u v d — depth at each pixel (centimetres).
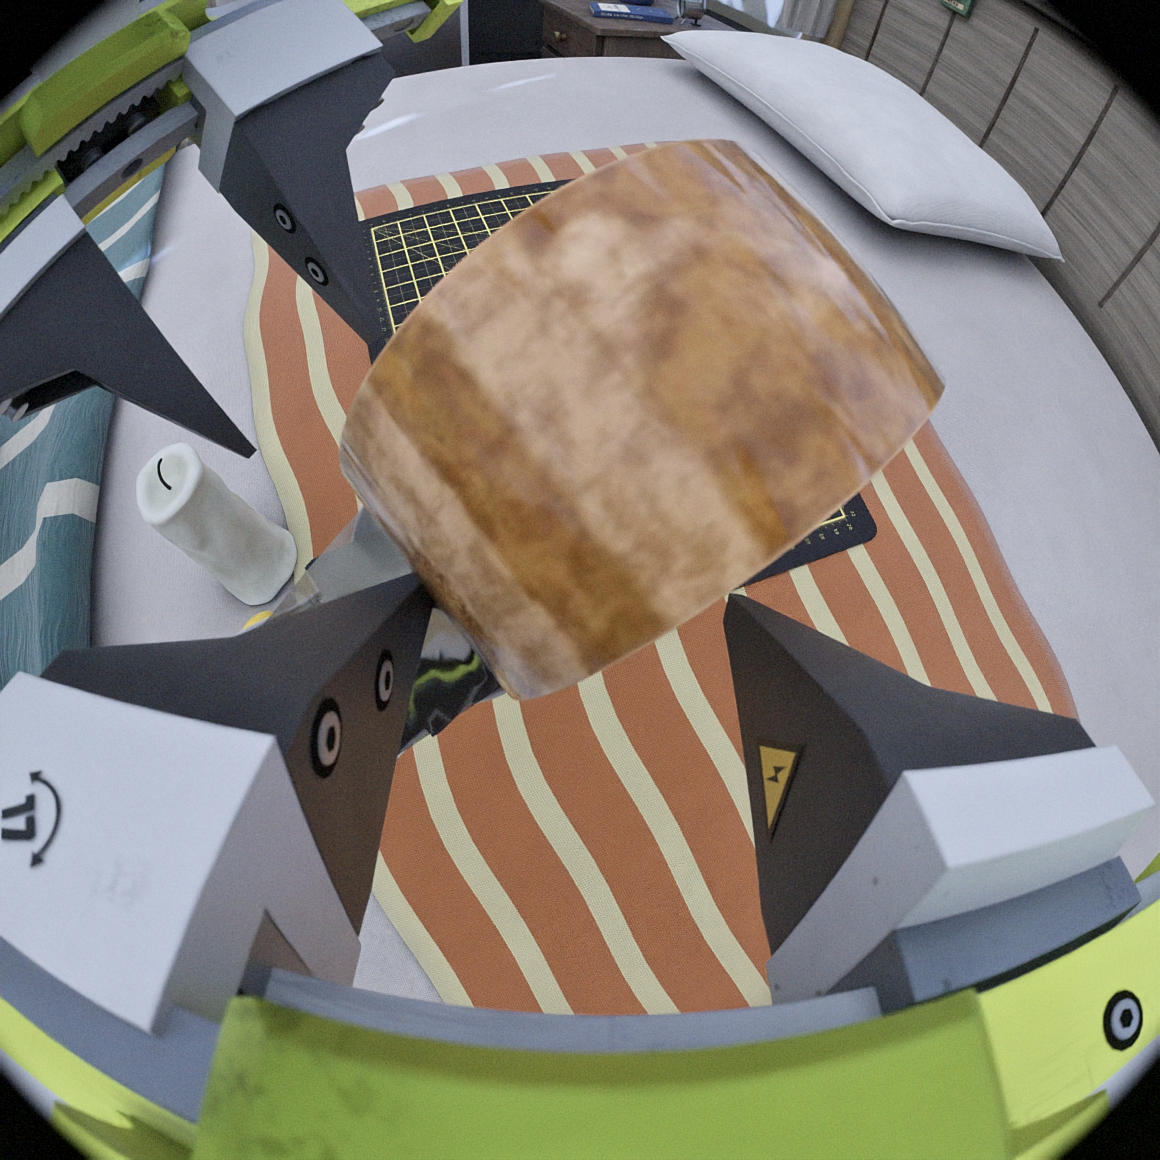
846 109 44.4
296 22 6.4
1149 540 40.6
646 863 29.1
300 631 6.7
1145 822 29.9
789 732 7.1
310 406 37.8
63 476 30.6
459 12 78.2
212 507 25.0
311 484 35.6
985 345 46.7
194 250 45.2
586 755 31.0
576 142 53.2
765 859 7.2
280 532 32.9
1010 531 38.5
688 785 30.7
